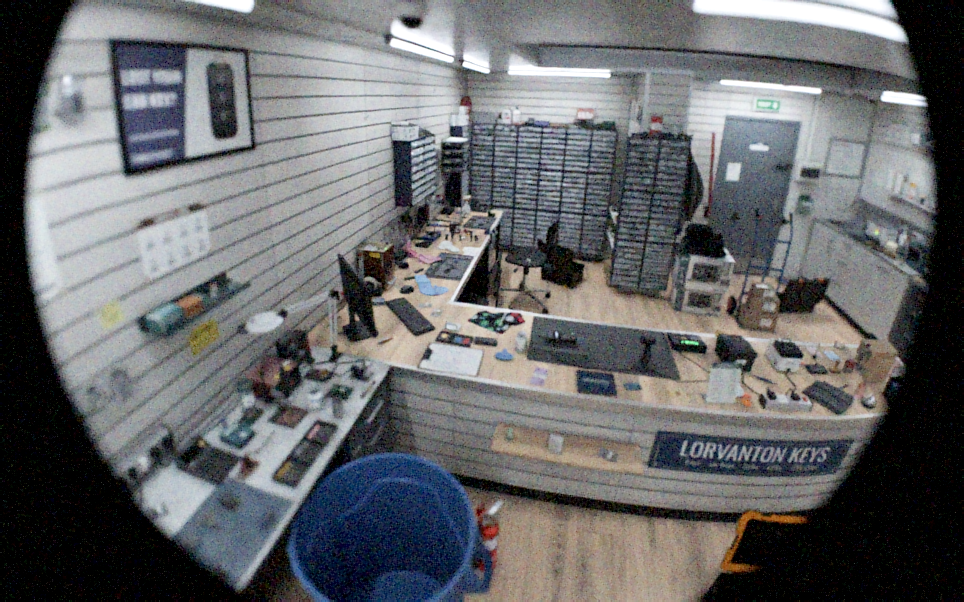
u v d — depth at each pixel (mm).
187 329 1411
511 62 3528
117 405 1105
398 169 3196
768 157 4632
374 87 2759
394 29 1802
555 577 1675
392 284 2838
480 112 5257
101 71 1012
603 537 1872
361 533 1531
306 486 1264
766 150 4615
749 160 4693
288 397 1517
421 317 2399
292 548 1107
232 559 963
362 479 1493
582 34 1773
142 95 1157
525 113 5138
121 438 1102
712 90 4596
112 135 1078
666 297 4446
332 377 1823
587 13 1311
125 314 1156
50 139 877
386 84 2938
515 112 5062
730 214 4907
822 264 4391
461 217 4249
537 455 1797
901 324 2904
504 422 1984
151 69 1176
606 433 1875
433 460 2166
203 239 1471
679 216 4074
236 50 1524
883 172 4006
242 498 1181
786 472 1720
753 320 3751
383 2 1238
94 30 961
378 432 1779
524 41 2100
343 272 2230
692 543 1793
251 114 1652
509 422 1978
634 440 1853
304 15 1442
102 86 1023
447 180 4743
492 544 1646
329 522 1404
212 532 1036
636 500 1952
